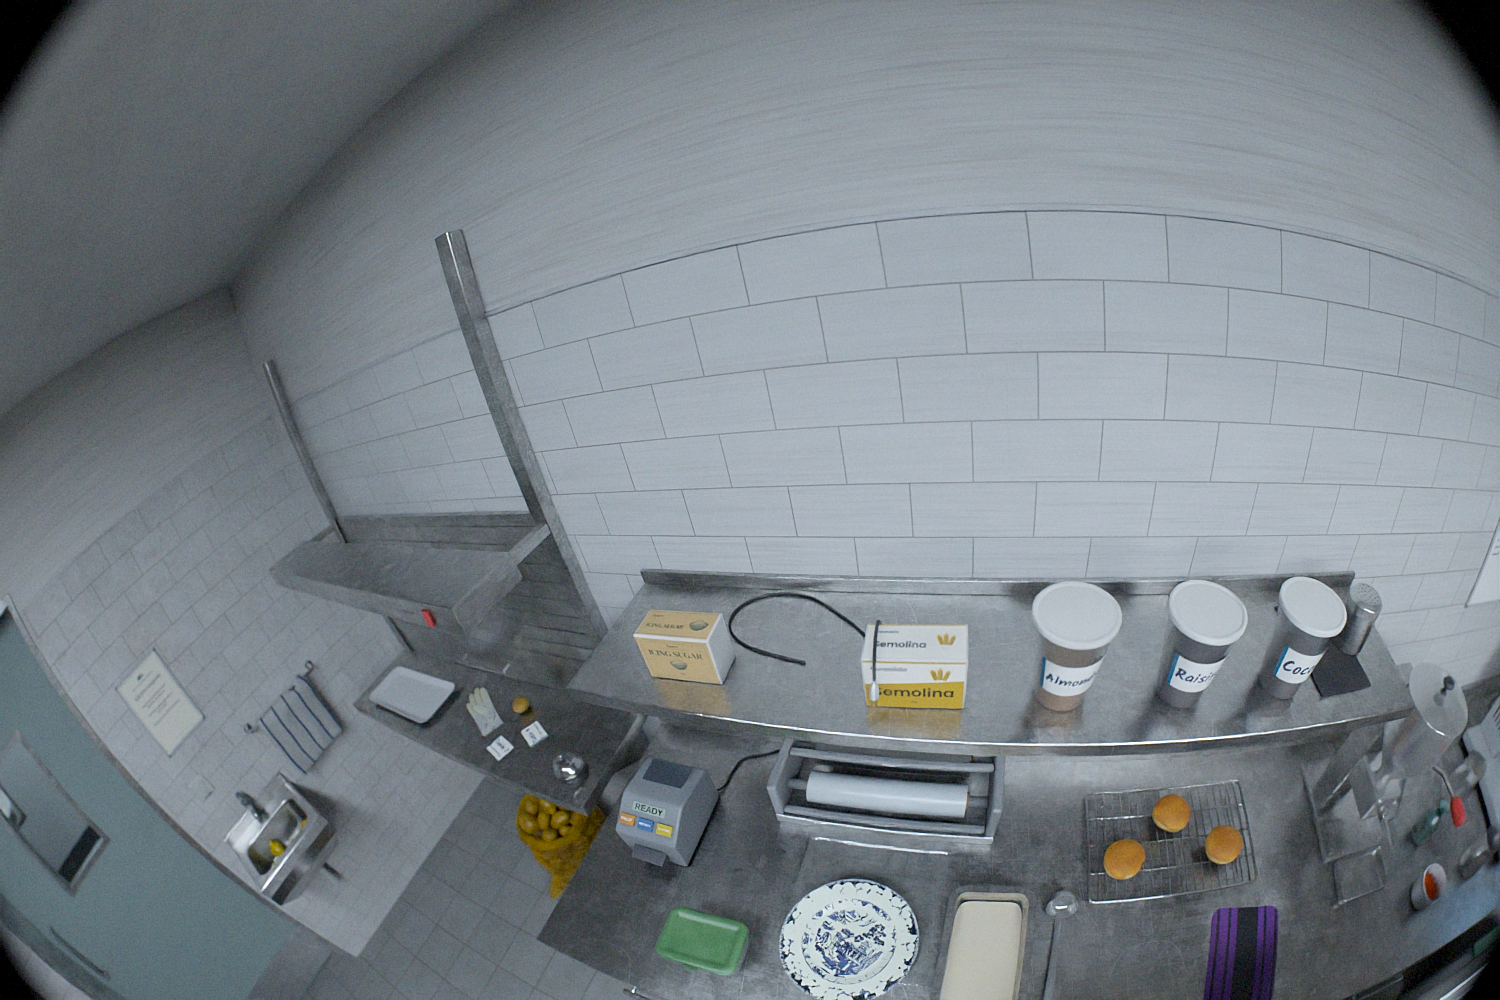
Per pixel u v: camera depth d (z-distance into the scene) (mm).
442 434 1123
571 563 1159
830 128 576
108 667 775
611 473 1009
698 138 632
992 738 623
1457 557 383
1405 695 339
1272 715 468
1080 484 715
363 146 765
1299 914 436
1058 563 795
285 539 1519
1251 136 348
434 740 1379
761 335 770
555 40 580
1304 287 414
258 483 1406
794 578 981
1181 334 544
